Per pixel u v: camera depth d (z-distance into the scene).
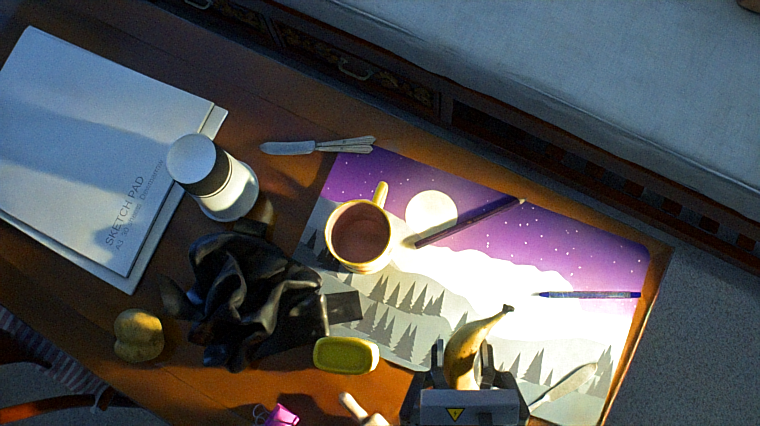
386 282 0.921
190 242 0.948
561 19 1.188
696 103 1.141
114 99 0.995
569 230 0.942
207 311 0.848
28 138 0.976
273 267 0.890
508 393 0.585
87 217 0.936
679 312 1.445
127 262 0.915
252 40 1.621
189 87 1.025
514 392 0.586
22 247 0.945
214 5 1.527
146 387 0.881
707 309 1.445
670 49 1.174
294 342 0.887
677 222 1.431
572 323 0.901
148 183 0.952
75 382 1.088
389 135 0.996
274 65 1.034
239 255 0.915
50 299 0.919
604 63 1.162
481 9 1.199
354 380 0.887
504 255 0.932
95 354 0.895
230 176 0.850
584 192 1.490
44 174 0.957
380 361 0.895
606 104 1.144
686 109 1.138
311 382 0.886
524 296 0.913
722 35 1.179
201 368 0.891
